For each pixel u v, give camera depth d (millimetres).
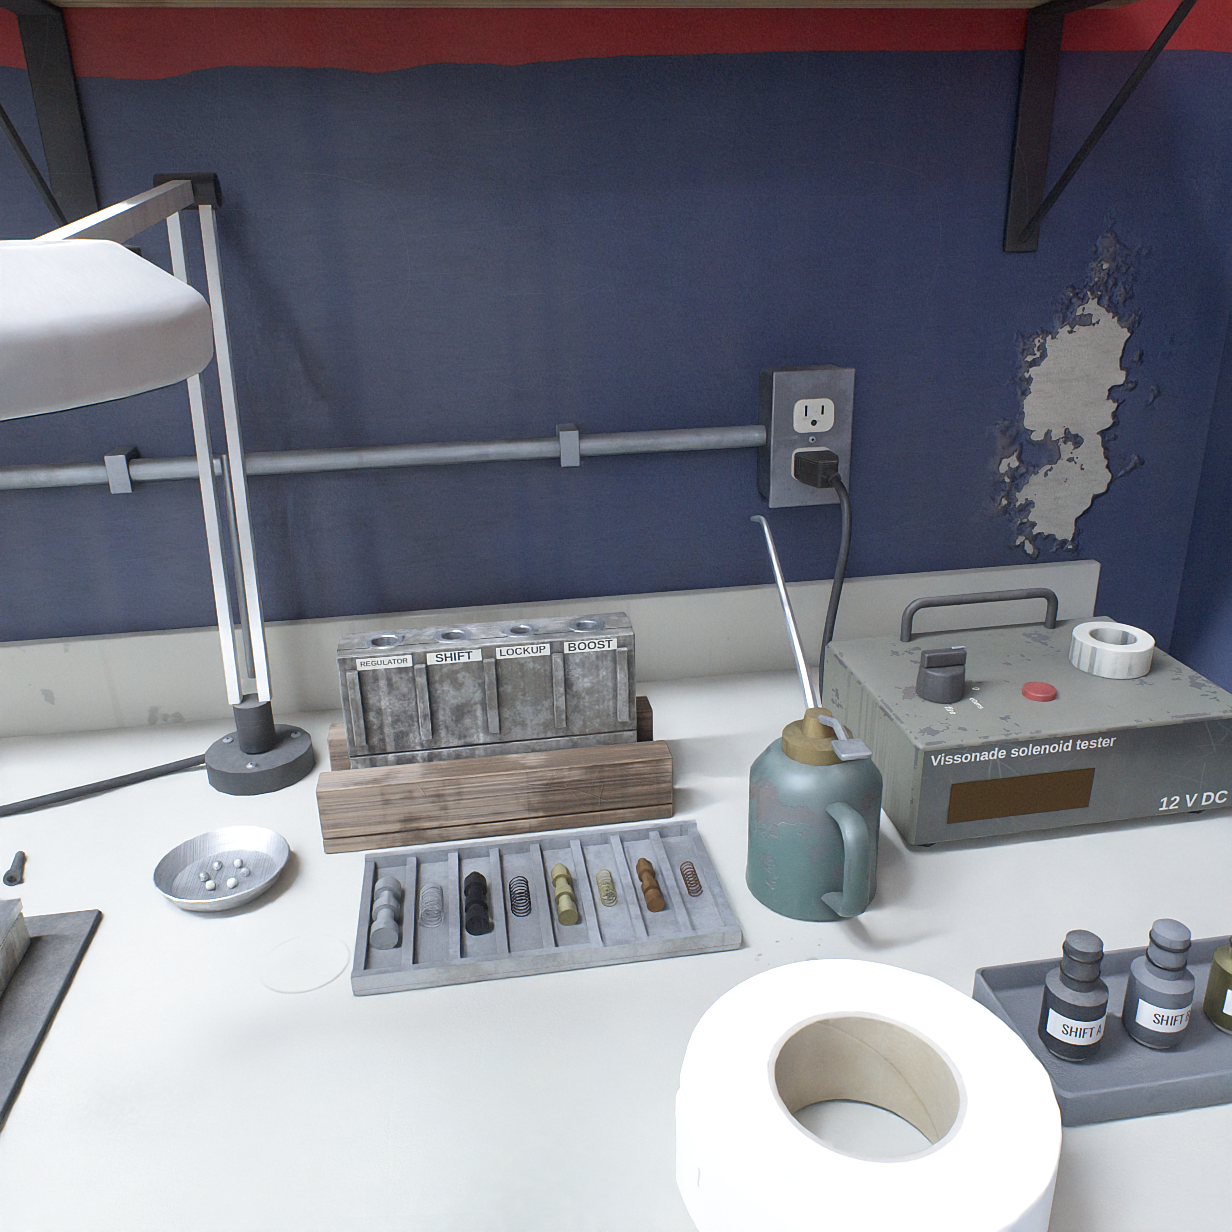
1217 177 897
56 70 734
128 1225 453
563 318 854
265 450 854
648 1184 466
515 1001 576
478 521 903
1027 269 900
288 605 903
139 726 897
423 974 583
